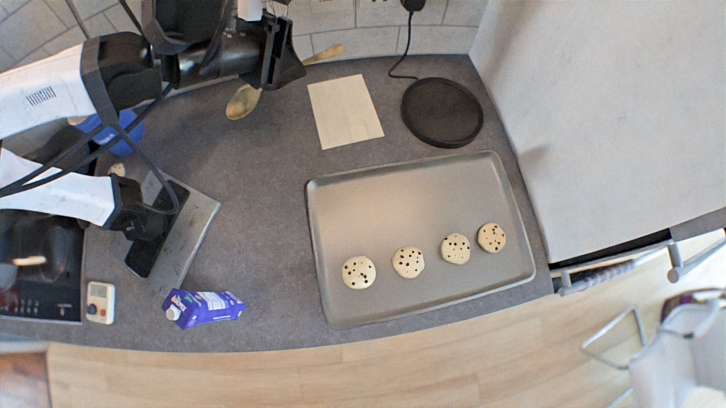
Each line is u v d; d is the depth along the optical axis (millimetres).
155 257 463
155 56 210
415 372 1212
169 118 587
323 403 1163
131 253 459
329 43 580
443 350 1244
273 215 510
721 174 144
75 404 1038
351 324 434
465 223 503
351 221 505
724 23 100
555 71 374
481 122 552
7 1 207
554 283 617
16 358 1072
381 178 531
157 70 213
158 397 1124
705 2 110
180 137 568
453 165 541
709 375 624
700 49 135
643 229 257
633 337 1196
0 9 209
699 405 948
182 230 486
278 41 307
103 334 424
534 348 1226
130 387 1126
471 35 590
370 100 590
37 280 443
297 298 463
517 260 480
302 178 533
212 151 554
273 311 456
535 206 508
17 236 478
